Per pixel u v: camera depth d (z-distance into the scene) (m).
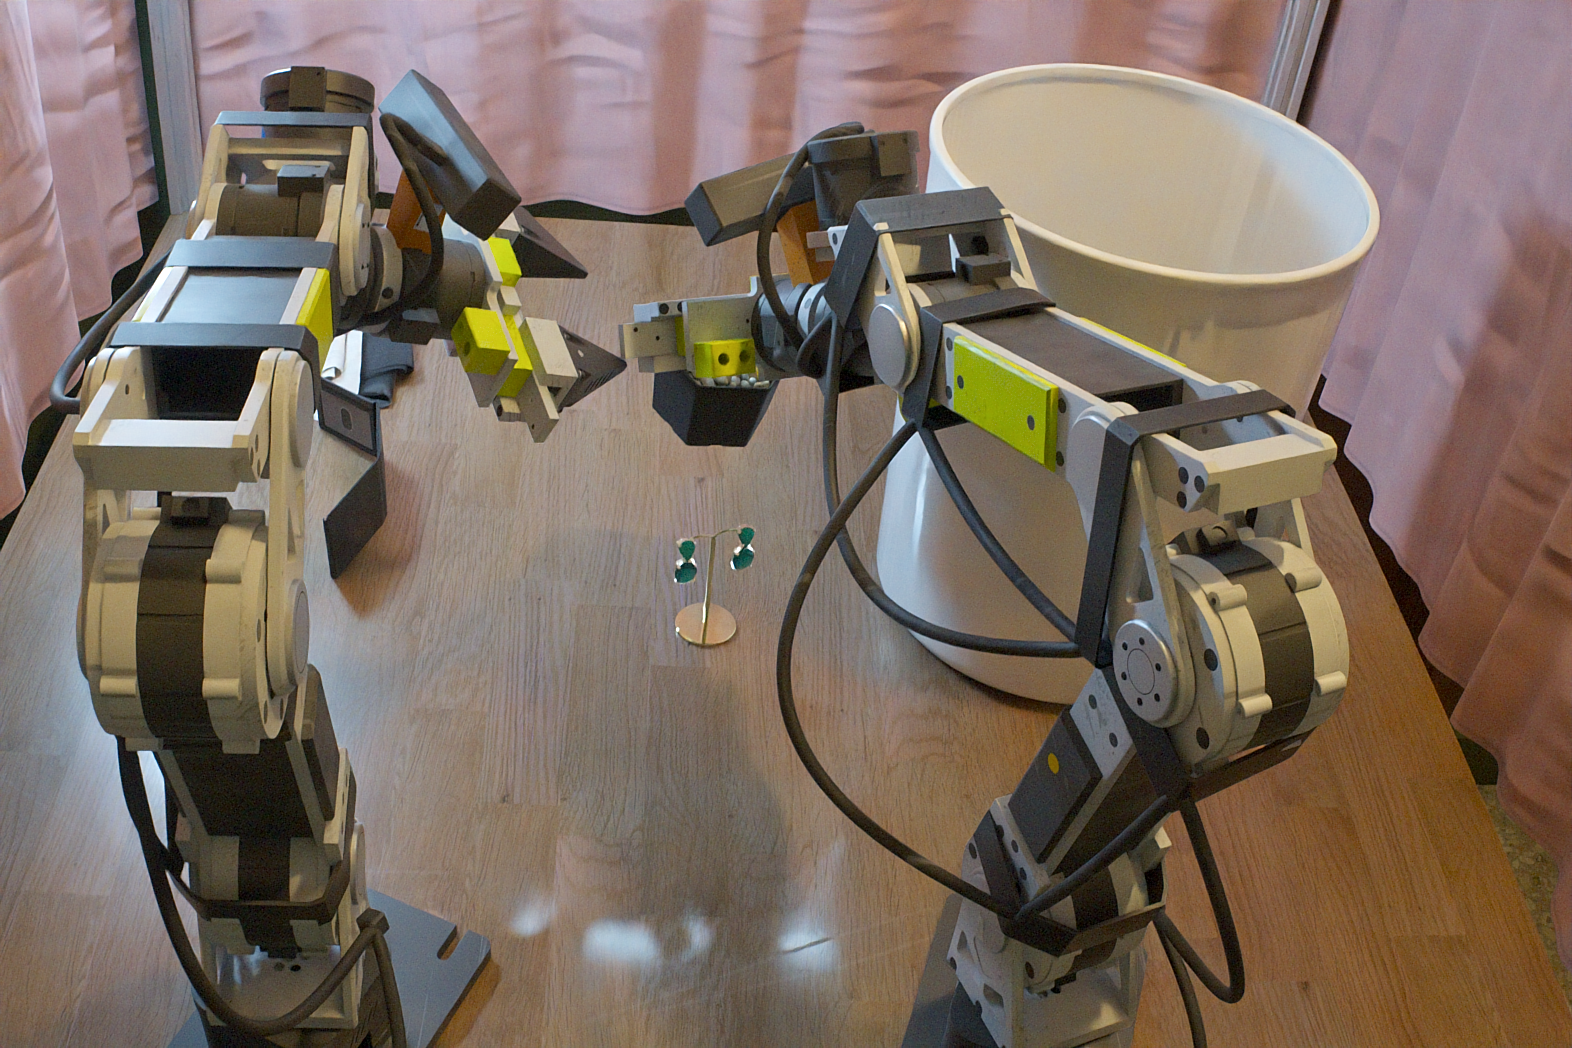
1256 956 1.006
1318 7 1.463
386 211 1.588
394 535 1.224
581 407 1.372
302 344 0.633
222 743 0.614
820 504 1.306
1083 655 0.687
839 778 1.087
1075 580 1.070
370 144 0.804
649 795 1.058
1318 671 0.638
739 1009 0.940
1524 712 1.128
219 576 0.583
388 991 0.789
